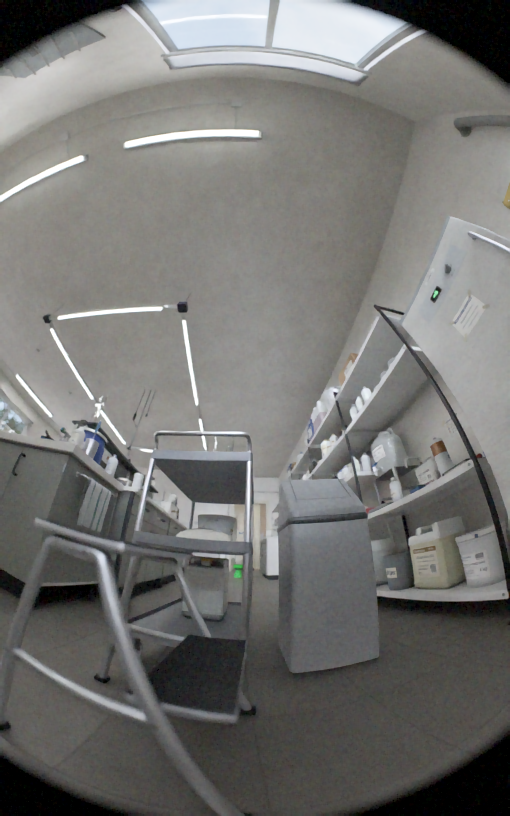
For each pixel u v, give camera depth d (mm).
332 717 190
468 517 854
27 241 1545
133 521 1484
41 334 2710
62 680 106
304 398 3839
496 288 377
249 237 1860
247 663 527
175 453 890
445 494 1062
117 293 2328
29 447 970
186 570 861
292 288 2295
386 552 1343
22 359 3105
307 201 1517
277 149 1139
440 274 617
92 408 4326
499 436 416
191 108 808
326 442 2596
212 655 281
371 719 146
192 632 558
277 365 3262
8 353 2950
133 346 3017
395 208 1371
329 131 928
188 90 652
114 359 3214
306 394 3752
